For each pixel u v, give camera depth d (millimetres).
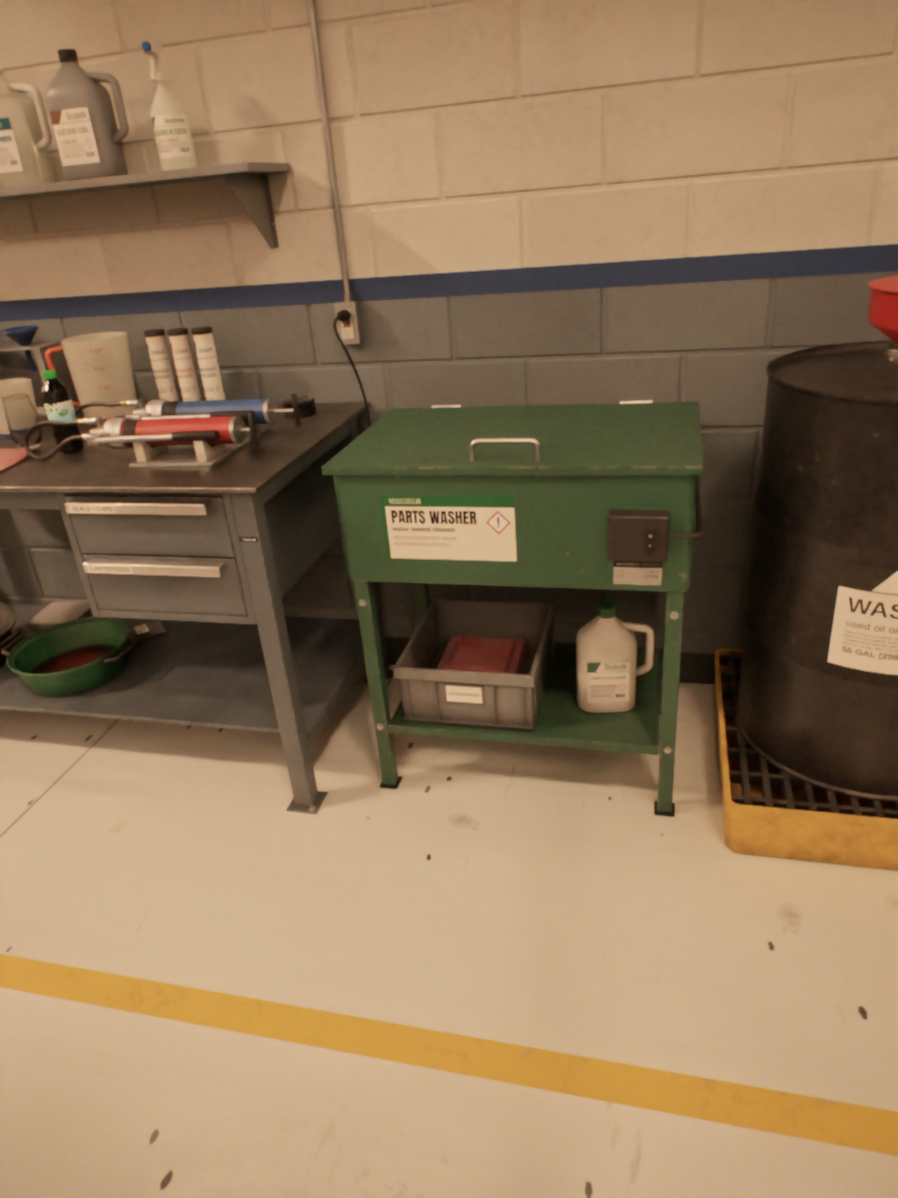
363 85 2017
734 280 2015
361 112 2045
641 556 1683
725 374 2118
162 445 1950
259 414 2032
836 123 1825
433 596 2633
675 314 2082
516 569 1816
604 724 2085
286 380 2418
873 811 1785
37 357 2384
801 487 1653
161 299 2396
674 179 1952
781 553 1753
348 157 2099
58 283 2452
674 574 1732
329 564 2673
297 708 2047
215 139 2158
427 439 1934
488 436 1915
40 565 2973
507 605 2363
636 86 1886
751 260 1986
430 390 2326
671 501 1662
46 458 2044
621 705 2110
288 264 2261
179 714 2253
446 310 2215
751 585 1926
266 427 2185
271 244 2225
